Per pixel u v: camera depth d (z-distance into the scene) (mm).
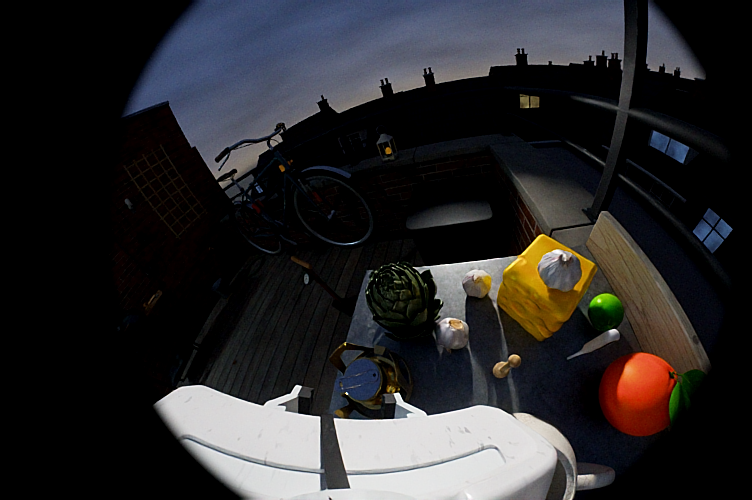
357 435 57
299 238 1940
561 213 519
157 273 917
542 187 647
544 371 181
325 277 1628
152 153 840
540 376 178
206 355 1029
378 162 1339
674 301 104
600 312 176
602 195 407
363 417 183
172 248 1154
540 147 2785
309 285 1589
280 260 2027
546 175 705
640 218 1162
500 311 268
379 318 239
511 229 1013
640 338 144
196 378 806
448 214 897
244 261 2254
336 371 944
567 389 152
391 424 70
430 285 277
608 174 366
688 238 152
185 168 1331
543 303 175
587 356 171
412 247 1678
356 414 186
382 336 281
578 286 170
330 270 1687
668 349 93
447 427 71
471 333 254
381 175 1362
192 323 1219
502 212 1180
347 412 162
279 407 64
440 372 220
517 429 60
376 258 1675
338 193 1491
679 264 706
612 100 281
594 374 150
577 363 171
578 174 1942
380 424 69
